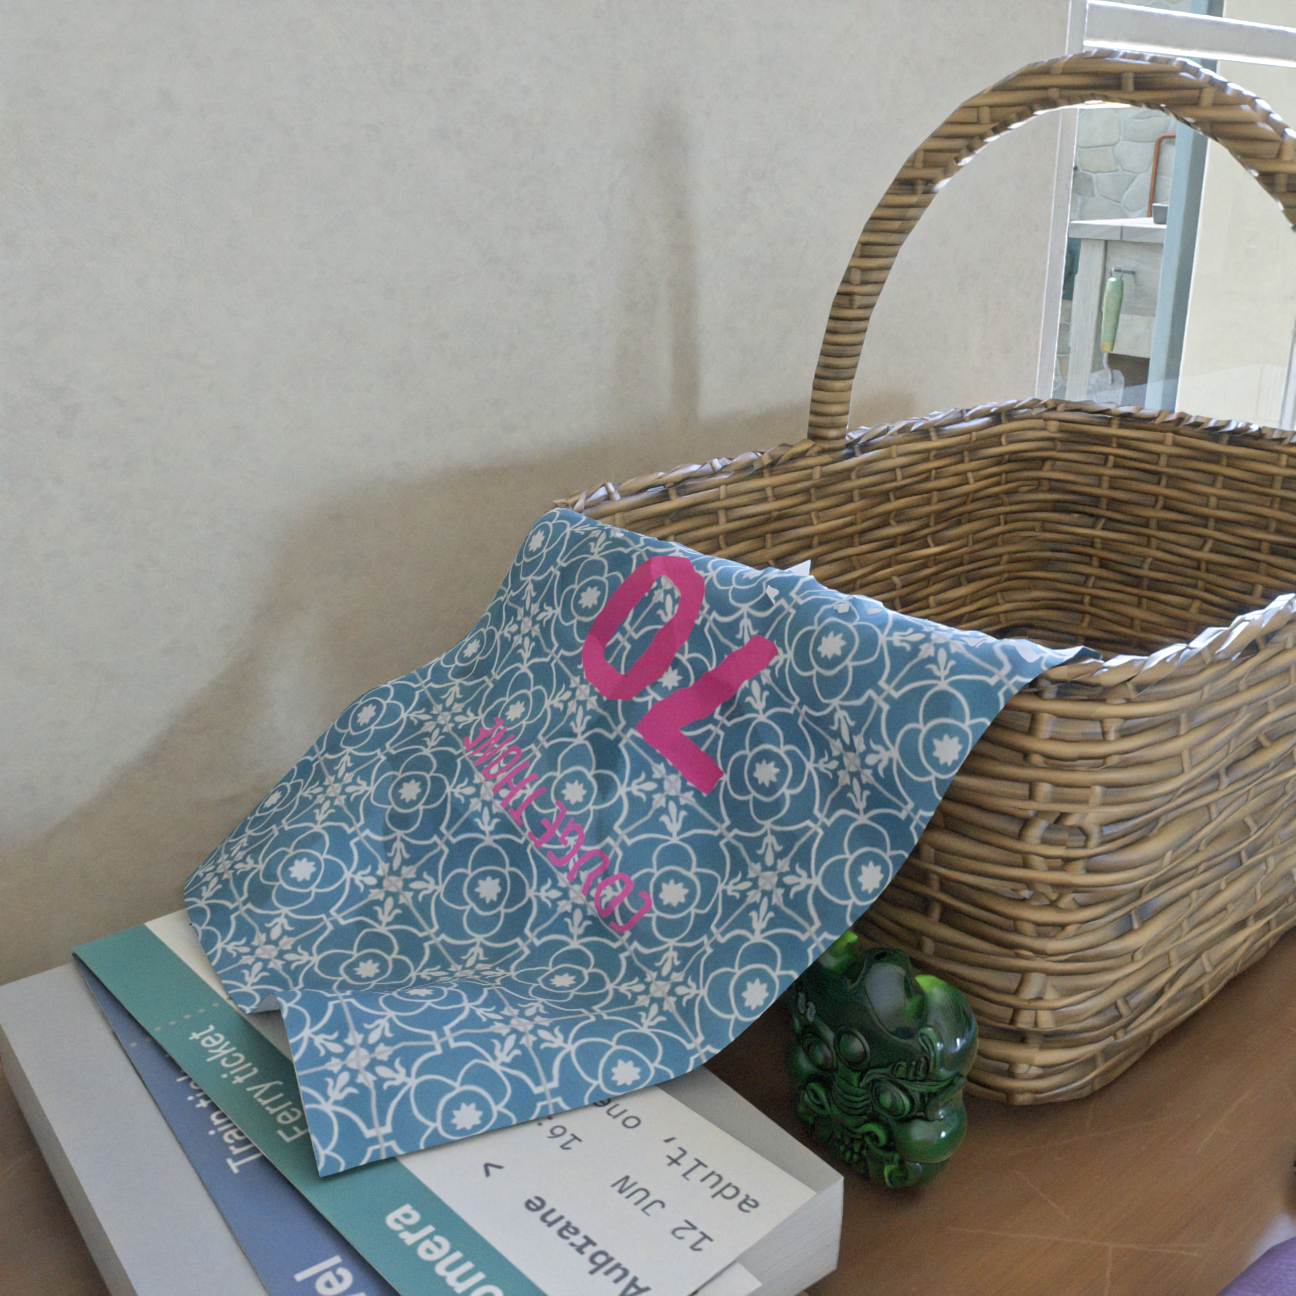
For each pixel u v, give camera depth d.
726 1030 0.304
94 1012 0.329
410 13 0.417
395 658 0.479
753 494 0.471
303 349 0.425
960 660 0.287
